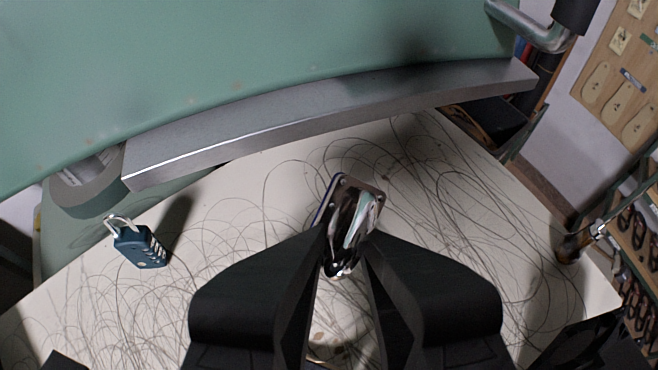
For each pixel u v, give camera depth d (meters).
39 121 0.130
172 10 0.132
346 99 0.224
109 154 0.293
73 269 0.199
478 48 0.253
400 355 0.075
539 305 0.193
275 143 0.218
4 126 0.110
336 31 0.193
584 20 0.121
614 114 0.818
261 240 0.232
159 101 0.179
